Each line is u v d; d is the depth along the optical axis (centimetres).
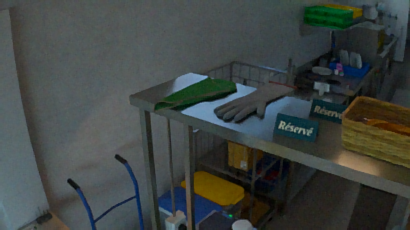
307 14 381.3
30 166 154.7
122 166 216.8
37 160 163.5
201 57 254.6
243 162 259.2
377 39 451.7
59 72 162.9
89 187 197.7
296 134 90.6
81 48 170.1
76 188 169.8
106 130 198.9
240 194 241.3
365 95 492.4
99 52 180.4
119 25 186.4
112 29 183.2
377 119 94.0
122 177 219.1
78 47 168.4
